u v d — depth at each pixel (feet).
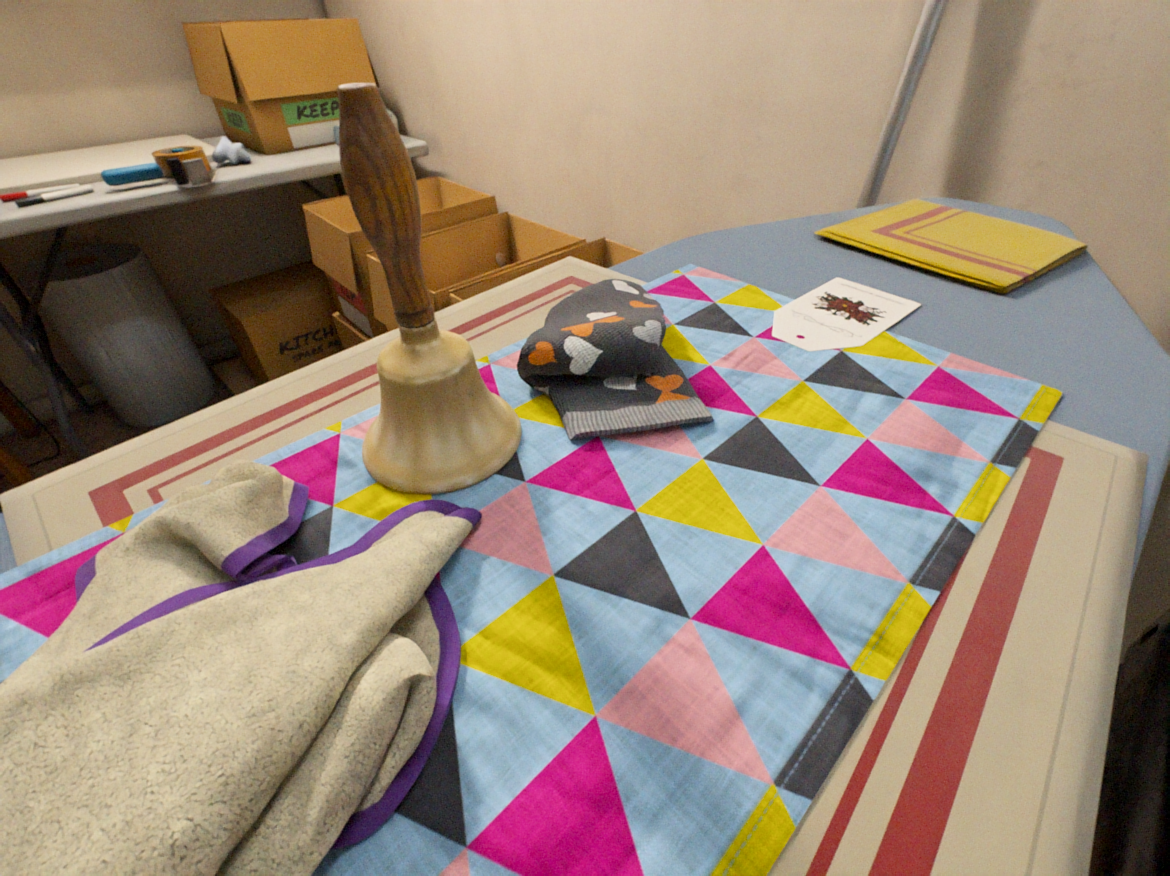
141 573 0.627
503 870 0.457
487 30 4.098
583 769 0.516
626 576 0.688
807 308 1.264
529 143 4.311
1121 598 0.654
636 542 0.731
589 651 0.610
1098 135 1.984
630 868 0.457
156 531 0.654
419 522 0.752
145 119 5.227
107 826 0.394
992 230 1.591
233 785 0.421
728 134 3.041
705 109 3.077
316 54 4.691
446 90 4.817
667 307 1.285
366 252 3.906
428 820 0.486
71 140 4.951
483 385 0.852
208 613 0.532
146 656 0.490
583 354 0.952
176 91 5.287
